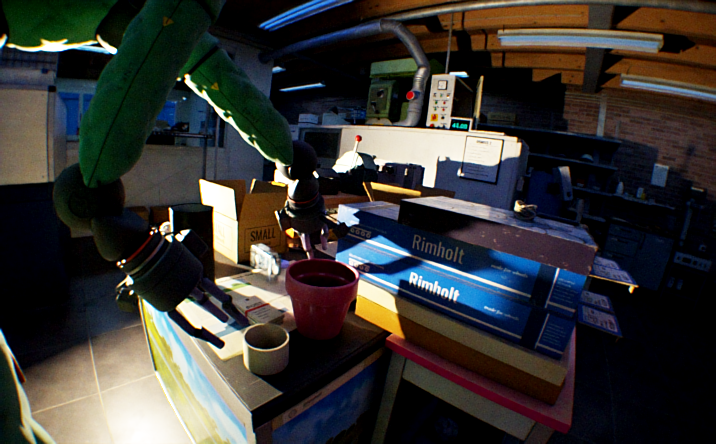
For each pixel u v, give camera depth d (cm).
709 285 246.8
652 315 227.4
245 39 352.7
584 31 190.7
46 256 133.6
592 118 339.7
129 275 27.0
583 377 143.6
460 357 48.1
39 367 92.2
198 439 70.0
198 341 45.4
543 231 38.3
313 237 117.0
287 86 642.0
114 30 23.9
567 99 355.5
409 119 265.0
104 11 21.6
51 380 89.0
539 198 205.2
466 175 211.0
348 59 439.5
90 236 264.0
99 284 179.1
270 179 471.2
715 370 128.5
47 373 91.4
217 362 41.5
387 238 57.1
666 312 234.1
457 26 264.5
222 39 327.5
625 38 165.3
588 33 187.4
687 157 258.1
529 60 318.0
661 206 287.8
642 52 193.6
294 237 112.5
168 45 22.4
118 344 127.6
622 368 148.5
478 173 204.7
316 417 46.7
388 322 57.7
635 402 116.3
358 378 55.1
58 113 140.6
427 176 233.5
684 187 265.7
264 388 38.3
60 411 77.3
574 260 34.6
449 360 49.6
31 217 122.8
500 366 43.4
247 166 415.9
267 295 66.0
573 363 48.5
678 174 269.5
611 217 324.8
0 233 108.3
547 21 207.1
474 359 46.4
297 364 44.7
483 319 45.7
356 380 54.6
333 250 104.2
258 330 46.2
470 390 44.2
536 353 39.5
